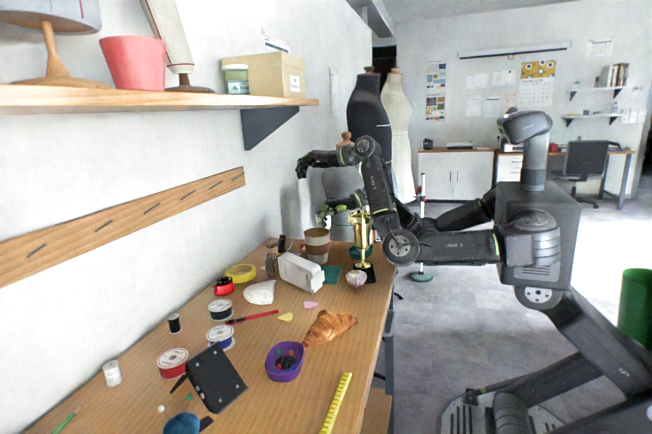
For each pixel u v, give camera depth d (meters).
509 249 0.818
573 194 4.705
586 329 0.972
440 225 1.332
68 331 0.703
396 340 2.243
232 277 1.124
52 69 0.519
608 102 4.761
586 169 4.365
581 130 4.934
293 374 0.692
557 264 0.918
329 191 1.568
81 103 0.433
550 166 5.090
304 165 1.135
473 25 4.968
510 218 0.927
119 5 0.795
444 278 3.006
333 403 0.634
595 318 0.986
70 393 0.711
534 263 0.819
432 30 5.129
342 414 0.619
